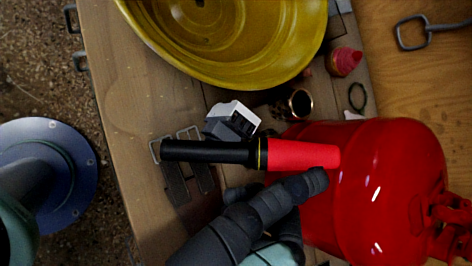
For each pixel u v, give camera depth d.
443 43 0.476
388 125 0.325
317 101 0.533
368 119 0.370
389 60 0.586
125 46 0.358
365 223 0.281
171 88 0.385
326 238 0.341
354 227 0.293
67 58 1.056
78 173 0.997
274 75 0.327
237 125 0.338
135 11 0.283
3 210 0.324
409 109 0.569
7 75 0.938
